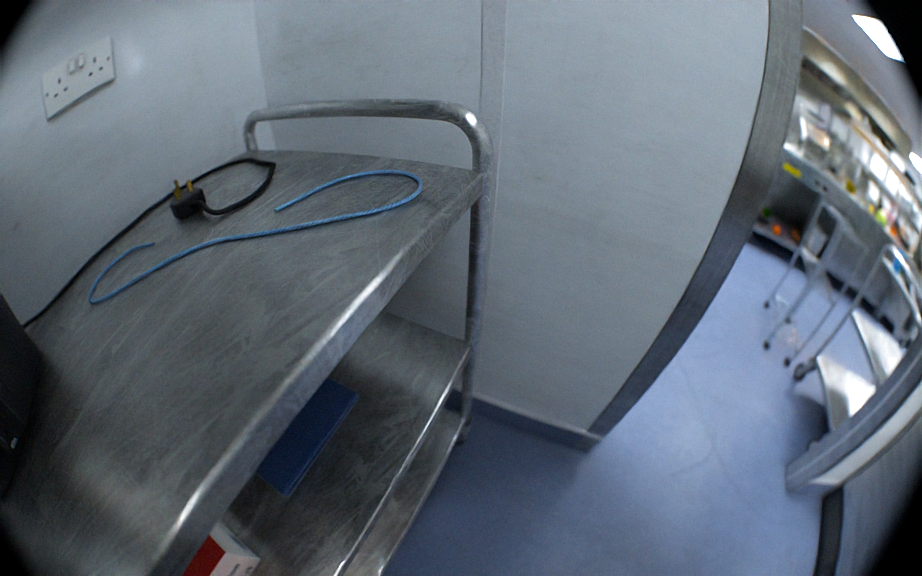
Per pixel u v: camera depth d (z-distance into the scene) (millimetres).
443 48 373
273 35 438
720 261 373
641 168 366
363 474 402
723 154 289
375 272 226
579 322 585
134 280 221
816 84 1684
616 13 248
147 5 194
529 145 422
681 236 391
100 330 174
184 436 125
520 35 321
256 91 523
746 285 1473
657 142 332
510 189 481
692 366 1092
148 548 71
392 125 492
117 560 54
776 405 868
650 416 955
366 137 528
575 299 557
